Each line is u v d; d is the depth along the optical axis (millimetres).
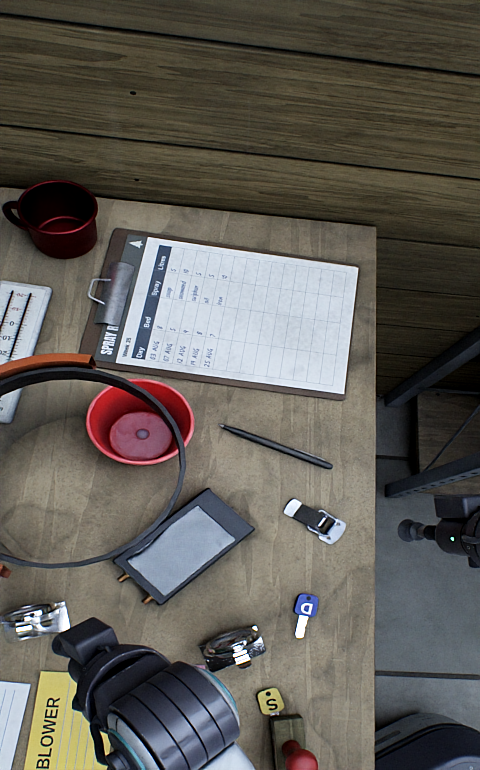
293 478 786
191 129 765
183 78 686
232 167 833
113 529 740
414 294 1170
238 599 729
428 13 593
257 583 738
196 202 917
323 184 859
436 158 794
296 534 763
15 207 800
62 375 578
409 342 1405
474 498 568
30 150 821
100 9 607
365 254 913
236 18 609
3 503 736
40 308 809
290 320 857
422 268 1072
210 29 623
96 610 708
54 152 822
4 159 842
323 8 594
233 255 883
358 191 871
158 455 769
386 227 955
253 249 891
